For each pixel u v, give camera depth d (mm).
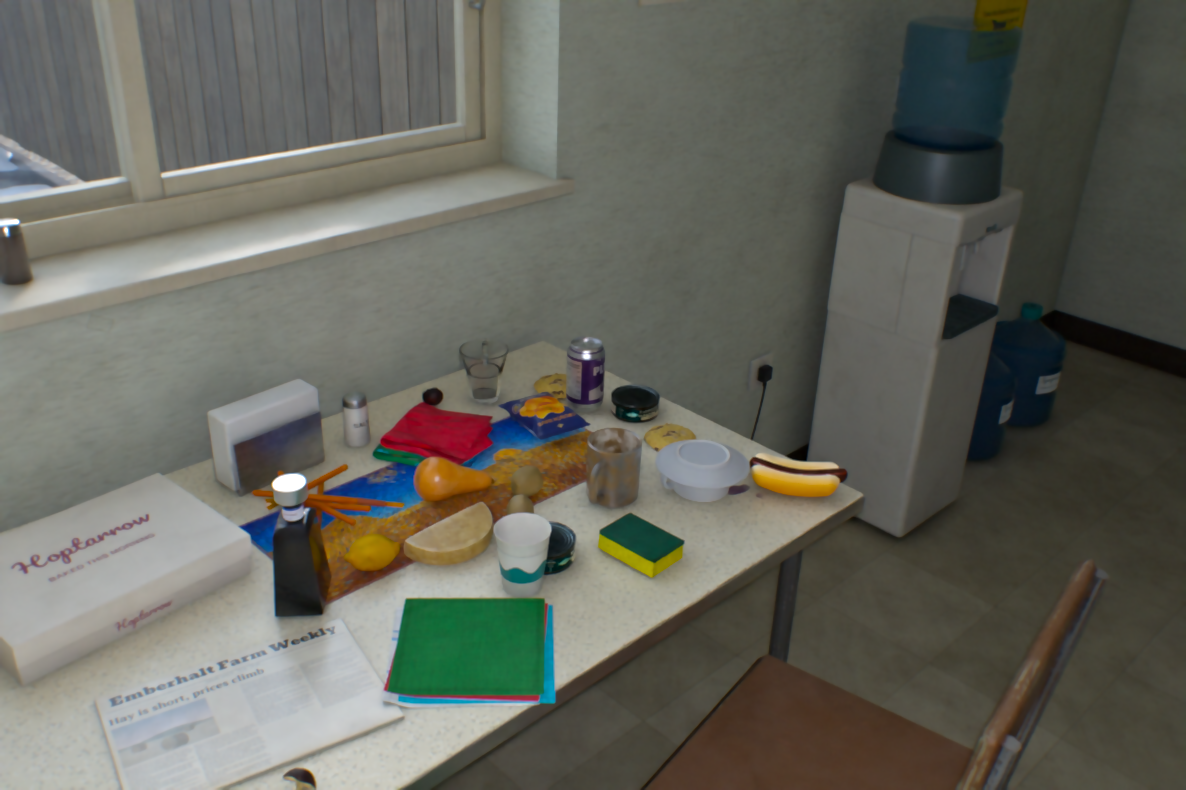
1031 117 3423
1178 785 2183
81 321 1541
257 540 1540
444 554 1492
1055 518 3028
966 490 3142
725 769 1538
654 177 2282
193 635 1359
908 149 2553
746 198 2532
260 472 1649
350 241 1781
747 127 2443
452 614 1405
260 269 1685
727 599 2654
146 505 1501
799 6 2422
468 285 2023
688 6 2176
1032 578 2776
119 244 1686
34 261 1610
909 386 2719
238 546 1439
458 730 1232
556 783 2125
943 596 2696
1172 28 3574
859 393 2835
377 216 1851
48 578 1352
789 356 2911
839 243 2743
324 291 1806
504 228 2037
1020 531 2964
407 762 1187
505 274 2080
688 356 2589
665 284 2432
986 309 2758
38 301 1480
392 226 1829
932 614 2632
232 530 1455
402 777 1169
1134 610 2676
